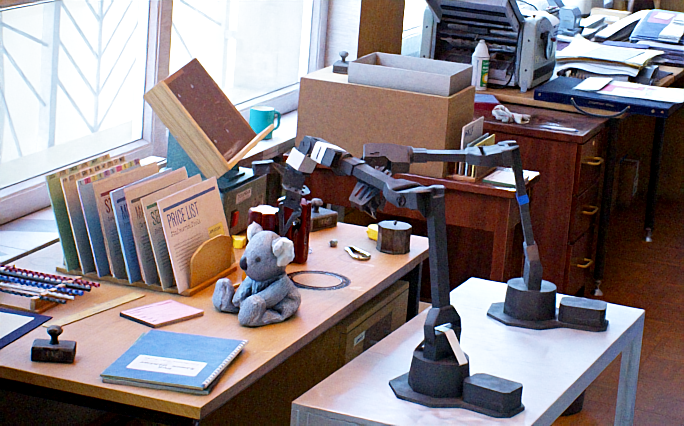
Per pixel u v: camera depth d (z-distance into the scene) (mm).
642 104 6686
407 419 3757
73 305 3905
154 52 5166
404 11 6816
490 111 6663
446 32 7056
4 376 3504
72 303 3918
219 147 4536
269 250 3888
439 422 3756
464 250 6583
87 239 4126
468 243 6573
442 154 4417
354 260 4439
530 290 4472
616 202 8323
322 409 3778
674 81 7883
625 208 8311
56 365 3529
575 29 8041
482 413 3824
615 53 7442
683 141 8493
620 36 8356
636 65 7217
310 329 3882
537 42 6931
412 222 6632
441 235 3895
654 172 7684
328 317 3975
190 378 3472
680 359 6206
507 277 6545
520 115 6495
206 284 4112
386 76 5546
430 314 3889
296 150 4074
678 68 7847
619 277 7157
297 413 3802
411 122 5524
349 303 4092
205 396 3431
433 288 3895
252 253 3889
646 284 7091
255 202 4629
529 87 6944
